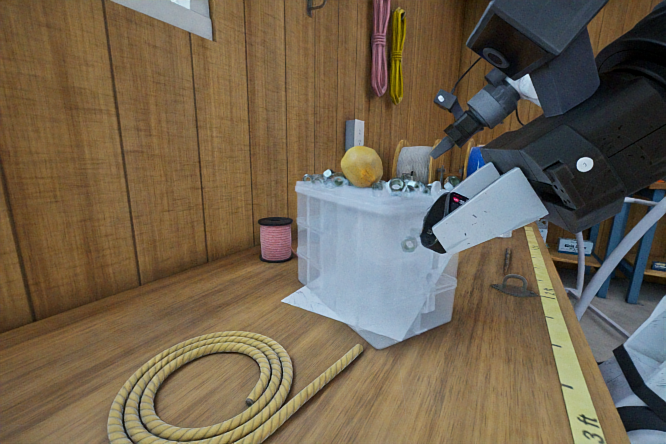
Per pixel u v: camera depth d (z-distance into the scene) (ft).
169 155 1.781
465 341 1.198
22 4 1.188
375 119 4.363
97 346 1.130
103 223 1.526
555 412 0.866
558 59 0.545
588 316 6.411
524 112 9.097
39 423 0.804
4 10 1.149
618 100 0.466
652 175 0.474
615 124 0.467
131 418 0.788
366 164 1.202
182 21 1.783
